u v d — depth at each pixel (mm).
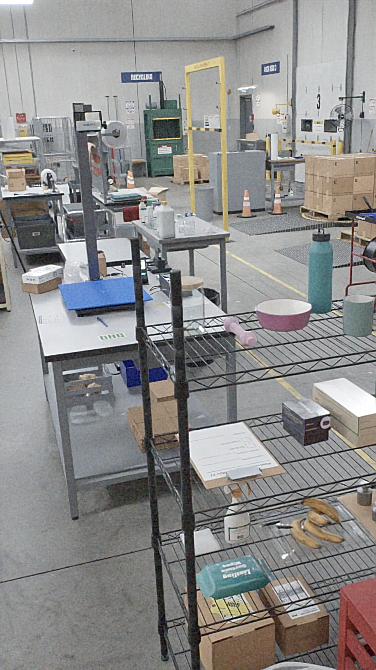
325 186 10036
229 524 2001
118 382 4075
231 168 11312
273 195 11637
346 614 1656
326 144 13629
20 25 16997
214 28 18484
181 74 18600
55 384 2805
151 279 3884
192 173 10393
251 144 17131
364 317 1669
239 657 1949
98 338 2906
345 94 13331
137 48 18031
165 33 18131
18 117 17588
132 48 17992
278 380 4494
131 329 3007
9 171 8582
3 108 17482
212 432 1971
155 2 17807
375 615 1566
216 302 4679
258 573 1821
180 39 18152
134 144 18807
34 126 13982
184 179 16442
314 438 1882
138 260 1778
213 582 1794
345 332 1707
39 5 16987
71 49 17455
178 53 18399
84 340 2888
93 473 3058
